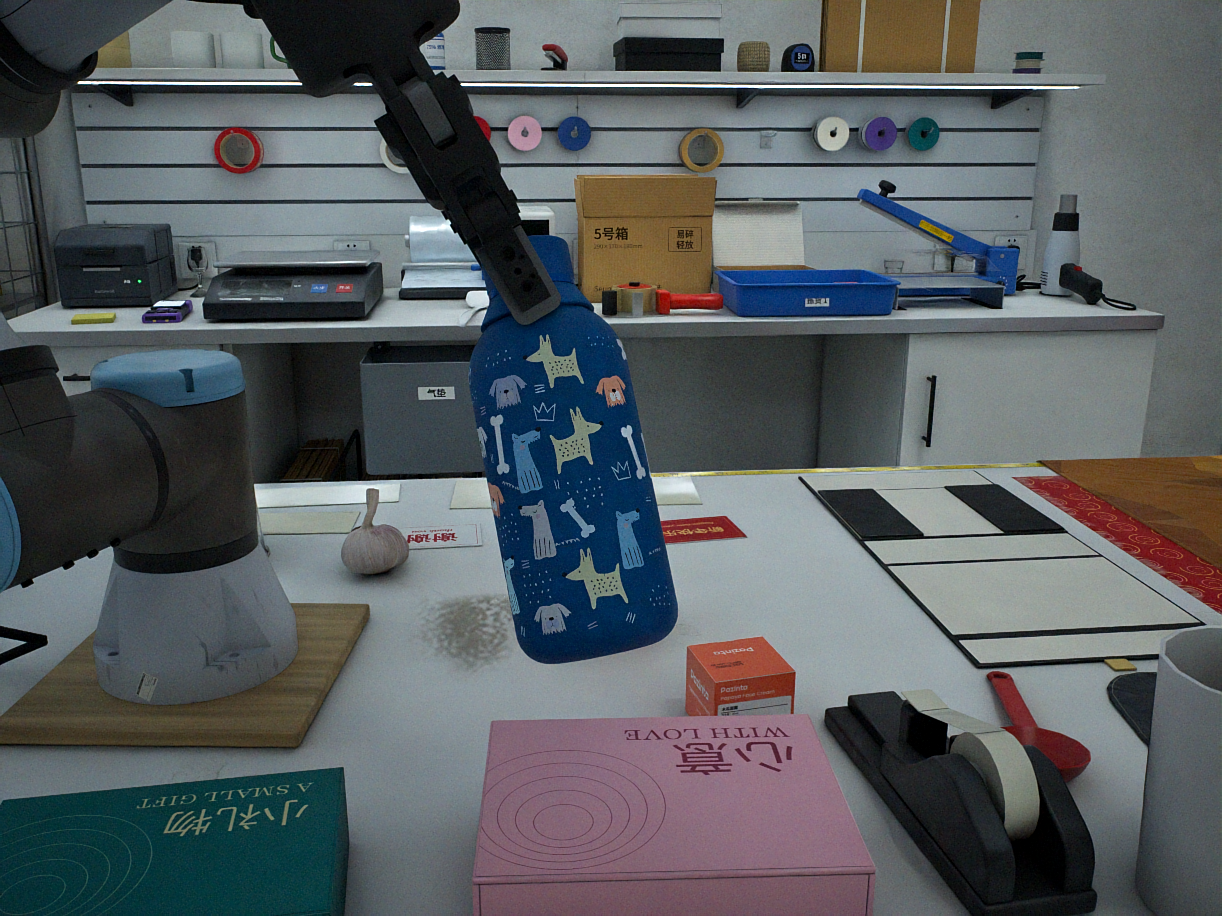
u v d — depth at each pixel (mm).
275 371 2554
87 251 2323
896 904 517
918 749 605
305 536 999
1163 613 830
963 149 2749
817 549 968
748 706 645
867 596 867
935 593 866
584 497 452
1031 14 2694
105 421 605
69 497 569
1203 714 465
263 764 633
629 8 2393
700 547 972
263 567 717
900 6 2497
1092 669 747
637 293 2232
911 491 1116
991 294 2414
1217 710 460
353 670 745
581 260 2493
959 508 1064
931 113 2717
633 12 2395
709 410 2901
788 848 464
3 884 461
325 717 684
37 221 2561
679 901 453
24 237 2618
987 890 497
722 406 2901
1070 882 505
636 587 453
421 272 2497
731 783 512
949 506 1070
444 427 2132
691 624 817
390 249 2687
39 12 583
